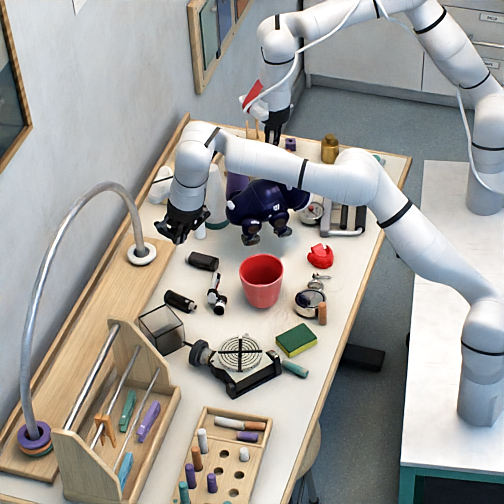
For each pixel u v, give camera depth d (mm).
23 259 2748
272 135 2919
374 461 3589
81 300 3017
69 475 2565
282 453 2699
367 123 4660
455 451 2684
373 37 4545
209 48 3590
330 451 3620
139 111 3240
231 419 2736
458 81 2955
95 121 2979
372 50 4587
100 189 2744
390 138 4592
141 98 3236
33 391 2847
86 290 3040
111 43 2982
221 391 2827
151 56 3247
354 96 4777
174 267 3112
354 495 3511
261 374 2816
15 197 2651
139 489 2623
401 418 3692
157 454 2713
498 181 3114
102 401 2823
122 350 2740
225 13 3669
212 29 3583
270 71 2803
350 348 3833
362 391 3769
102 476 2531
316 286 3043
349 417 3703
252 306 3006
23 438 2678
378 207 2486
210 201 3142
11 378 2810
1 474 2697
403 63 4583
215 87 3807
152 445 2678
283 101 2867
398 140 4582
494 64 4462
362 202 2412
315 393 2810
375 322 3962
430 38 2872
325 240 3154
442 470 2675
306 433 2734
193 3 3430
